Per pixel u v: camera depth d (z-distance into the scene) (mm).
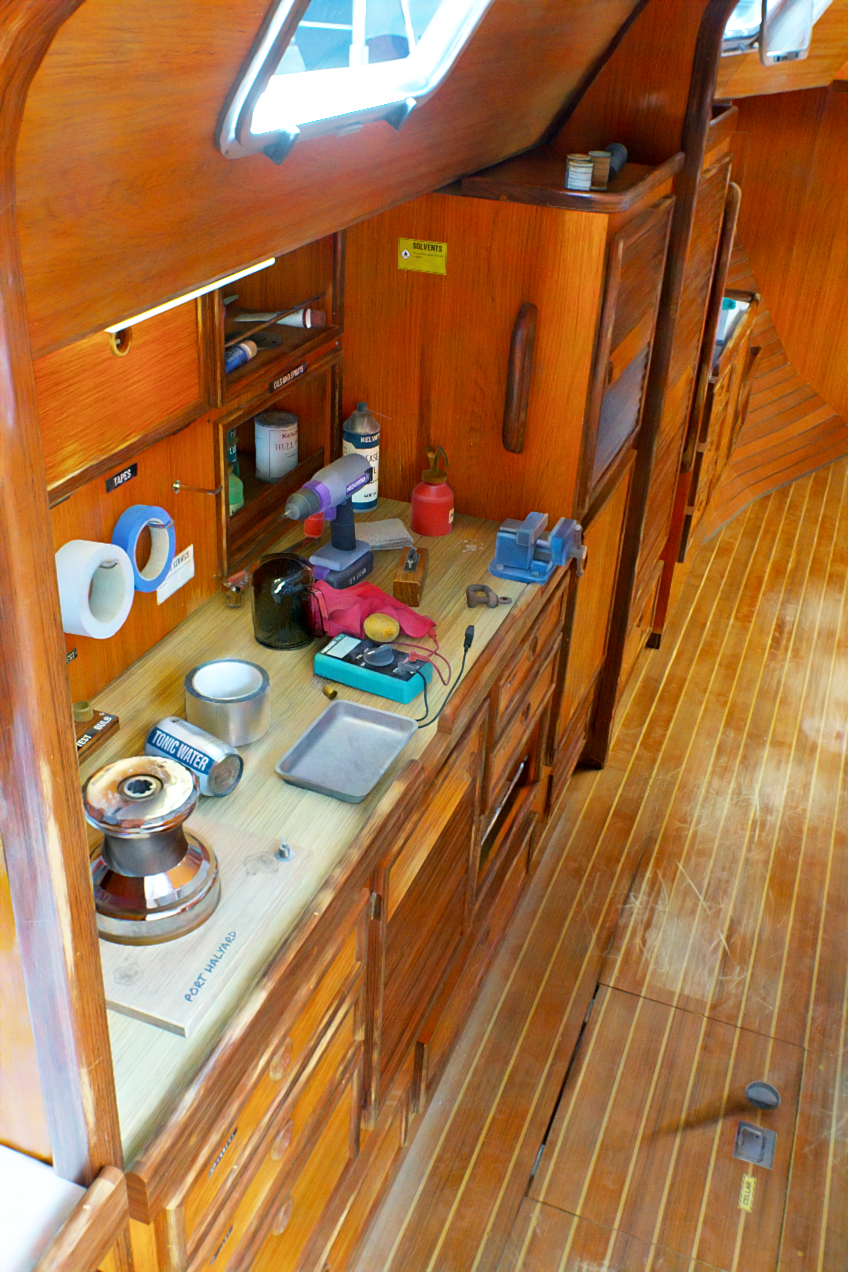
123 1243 979
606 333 1943
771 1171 1994
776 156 4661
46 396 1322
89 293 1031
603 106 2264
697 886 2595
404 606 1812
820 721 3187
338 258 1965
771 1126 2071
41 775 720
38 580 667
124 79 833
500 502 2113
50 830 741
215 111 992
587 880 2594
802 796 2896
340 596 1777
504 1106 2077
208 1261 1144
